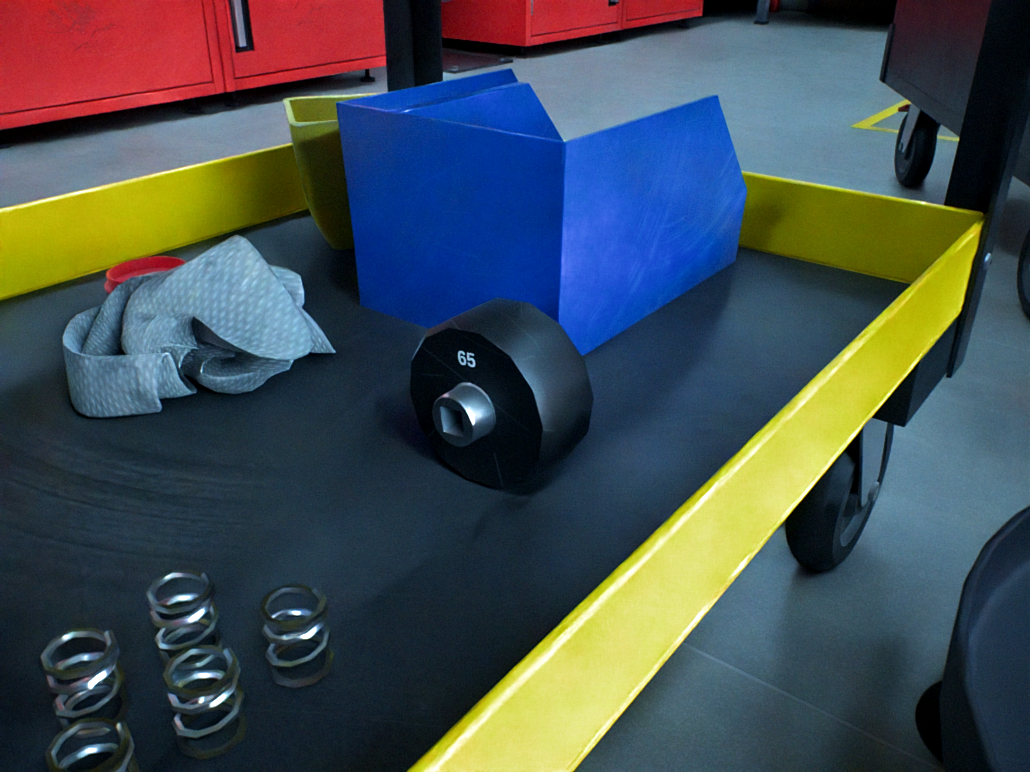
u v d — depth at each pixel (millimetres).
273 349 413
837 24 3578
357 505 354
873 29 3438
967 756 344
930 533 673
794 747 501
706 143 510
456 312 483
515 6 2644
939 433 801
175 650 273
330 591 310
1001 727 378
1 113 1640
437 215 463
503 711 205
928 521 686
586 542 334
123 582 313
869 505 648
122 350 441
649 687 538
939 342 510
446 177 449
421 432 403
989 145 521
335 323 507
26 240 538
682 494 362
